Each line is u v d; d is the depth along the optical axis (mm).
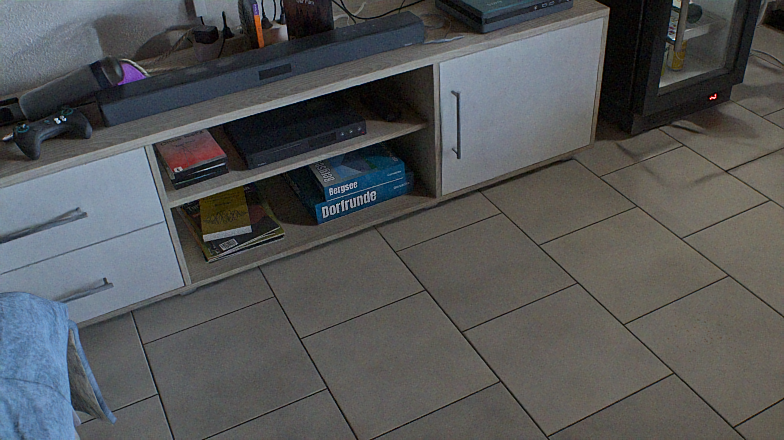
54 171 1575
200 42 1903
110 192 1660
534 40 1981
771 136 2402
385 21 1890
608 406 1605
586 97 2181
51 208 1616
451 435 1569
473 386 1669
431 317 1847
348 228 2036
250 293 1953
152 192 1708
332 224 2054
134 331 1866
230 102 1728
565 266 1966
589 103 2200
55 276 1706
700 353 1704
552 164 2344
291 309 1897
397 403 1644
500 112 2060
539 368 1699
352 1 2194
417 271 1984
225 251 1939
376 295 1921
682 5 2070
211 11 2020
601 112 2494
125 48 1967
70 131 1634
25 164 1567
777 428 1530
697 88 2369
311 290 1949
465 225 2128
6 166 1565
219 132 2021
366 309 1882
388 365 1732
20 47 1845
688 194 2182
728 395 1605
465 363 1724
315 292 1942
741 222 2066
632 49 2261
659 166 2303
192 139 1918
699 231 2049
